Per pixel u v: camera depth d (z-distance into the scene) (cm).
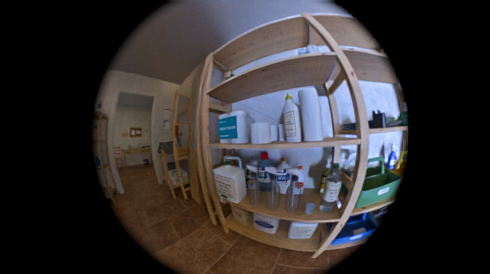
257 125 39.1
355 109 18.2
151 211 46.3
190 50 86.4
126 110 131.4
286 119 36.3
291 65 31.6
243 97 69.4
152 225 28.8
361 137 16.4
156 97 121.6
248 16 48.4
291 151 57.9
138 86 78.5
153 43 38.5
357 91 15.7
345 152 38.5
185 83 153.3
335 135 39.6
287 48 49.9
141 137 198.1
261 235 41.5
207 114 56.4
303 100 31.0
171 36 46.1
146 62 60.3
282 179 50.8
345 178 25.4
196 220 62.8
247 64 73.2
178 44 65.3
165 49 61.5
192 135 124.0
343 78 21.4
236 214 57.5
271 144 33.6
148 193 75.9
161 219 43.7
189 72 139.6
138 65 52.9
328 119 34.5
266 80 46.0
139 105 174.2
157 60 72.1
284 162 52.4
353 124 26.1
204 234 46.5
